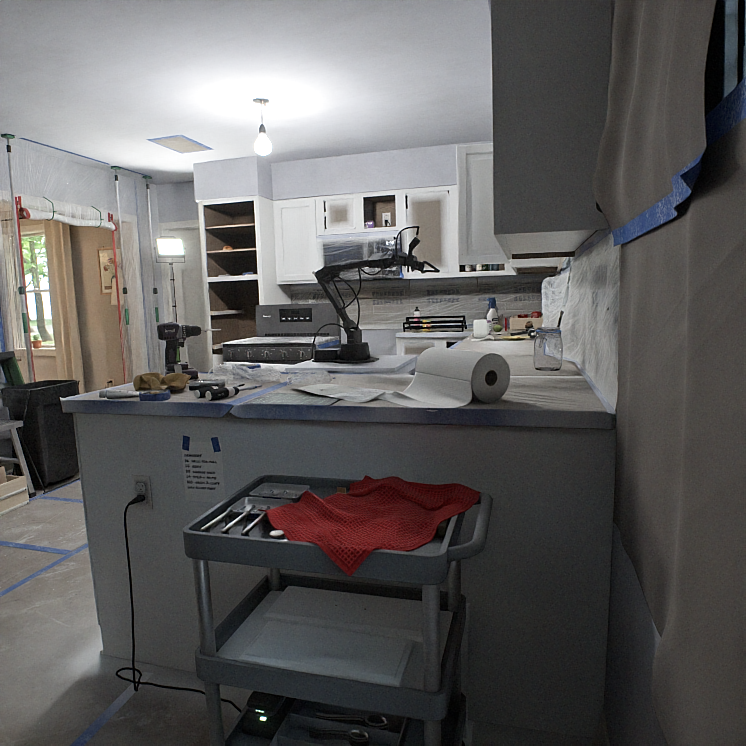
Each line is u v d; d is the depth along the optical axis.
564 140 1.489
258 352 4.268
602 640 1.448
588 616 1.449
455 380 1.568
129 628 1.877
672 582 0.797
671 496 0.823
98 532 1.854
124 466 1.785
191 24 2.495
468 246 3.482
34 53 2.685
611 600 1.407
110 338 6.286
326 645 1.241
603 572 1.423
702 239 0.601
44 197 4.264
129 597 1.857
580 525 1.423
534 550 1.464
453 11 2.464
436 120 4.036
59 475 3.807
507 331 4.515
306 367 2.355
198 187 5.041
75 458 3.943
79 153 4.514
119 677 1.798
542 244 2.207
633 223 1.073
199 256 5.935
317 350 2.543
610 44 1.391
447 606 1.425
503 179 1.545
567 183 1.502
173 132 4.089
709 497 0.585
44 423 3.677
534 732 1.522
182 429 1.705
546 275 4.935
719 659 0.539
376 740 1.332
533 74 1.486
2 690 1.737
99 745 1.511
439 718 1.065
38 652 1.940
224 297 5.535
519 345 3.249
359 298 5.430
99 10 2.325
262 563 1.116
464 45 2.814
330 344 4.505
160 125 3.913
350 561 1.039
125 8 2.322
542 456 1.425
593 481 1.399
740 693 0.482
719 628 0.542
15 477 3.464
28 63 2.792
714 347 0.571
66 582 2.453
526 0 1.464
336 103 3.619
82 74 2.973
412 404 1.543
